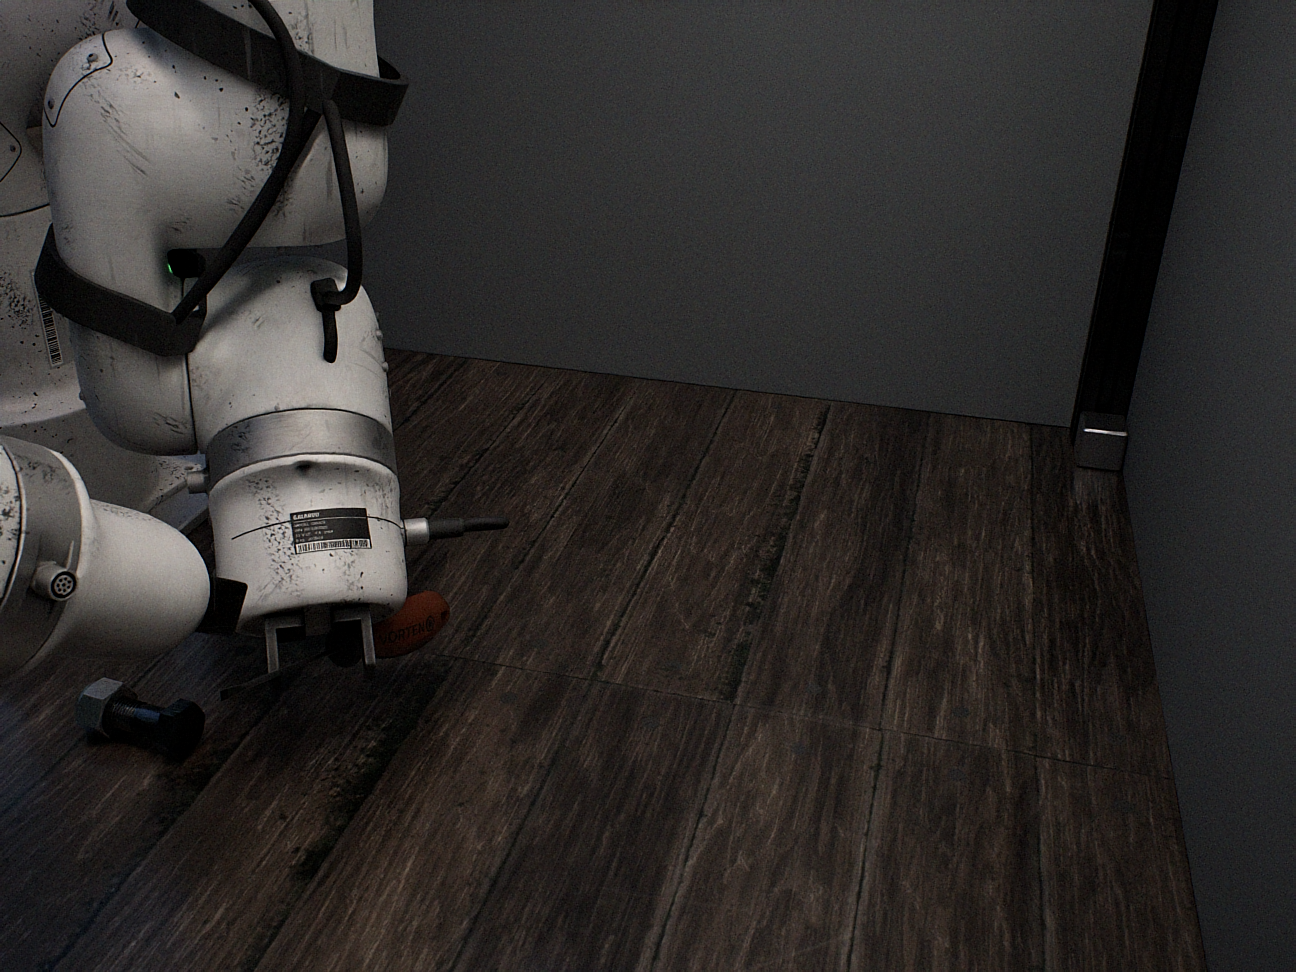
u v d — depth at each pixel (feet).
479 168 2.930
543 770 1.812
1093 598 2.237
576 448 2.724
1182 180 2.438
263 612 1.648
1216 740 1.614
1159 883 1.646
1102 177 2.606
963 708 1.955
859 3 2.574
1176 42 2.399
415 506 2.486
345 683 1.983
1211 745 1.636
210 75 1.528
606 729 1.894
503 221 2.973
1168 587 2.037
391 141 2.955
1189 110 2.423
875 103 2.651
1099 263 2.683
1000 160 2.640
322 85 1.531
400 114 2.920
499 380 3.040
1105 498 2.566
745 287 2.898
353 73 1.552
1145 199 2.533
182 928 1.552
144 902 1.587
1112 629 2.153
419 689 1.972
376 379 1.794
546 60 2.782
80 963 1.505
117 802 1.743
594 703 1.949
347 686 1.976
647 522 2.446
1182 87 2.409
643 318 2.994
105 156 1.533
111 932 1.546
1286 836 1.293
